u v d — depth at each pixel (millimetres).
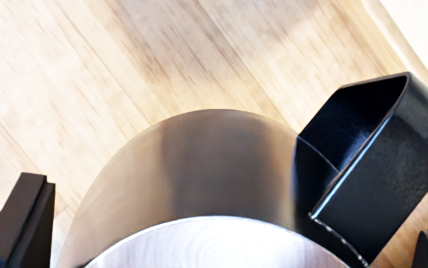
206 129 223
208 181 178
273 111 338
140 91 325
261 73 336
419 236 182
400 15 314
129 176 202
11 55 314
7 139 315
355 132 238
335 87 343
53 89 318
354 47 344
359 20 335
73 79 319
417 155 169
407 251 354
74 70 319
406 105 169
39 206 165
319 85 342
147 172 197
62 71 318
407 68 328
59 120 319
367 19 327
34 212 163
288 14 337
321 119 239
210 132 220
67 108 319
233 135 217
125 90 324
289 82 339
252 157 199
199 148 205
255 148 208
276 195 175
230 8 332
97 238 170
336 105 237
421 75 328
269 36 336
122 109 324
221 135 217
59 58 318
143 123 326
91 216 193
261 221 156
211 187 174
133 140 244
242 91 335
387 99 206
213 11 330
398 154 169
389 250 352
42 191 172
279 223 158
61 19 317
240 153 201
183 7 328
